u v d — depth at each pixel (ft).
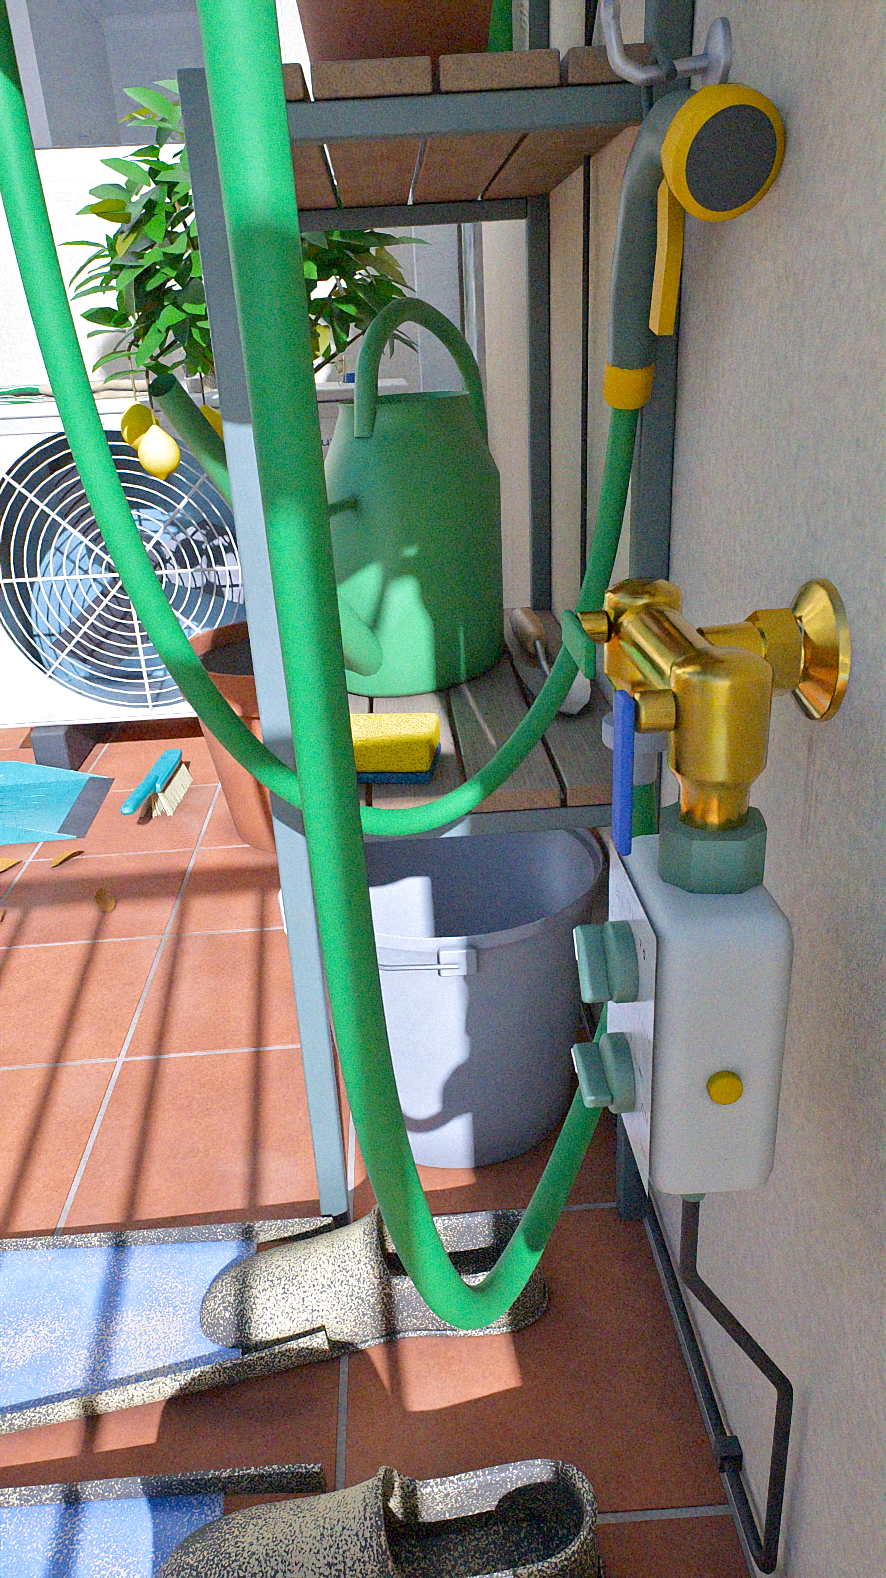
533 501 3.704
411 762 2.394
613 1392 2.431
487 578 3.067
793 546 1.500
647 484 2.102
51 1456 2.371
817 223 1.358
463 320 6.534
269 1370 2.459
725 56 1.641
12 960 4.304
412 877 3.543
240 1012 3.877
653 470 2.092
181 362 4.875
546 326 3.483
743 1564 2.095
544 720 2.155
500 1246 2.735
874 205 1.204
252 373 0.761
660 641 1.379
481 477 2.953
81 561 6.495
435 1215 2.941
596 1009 3.468
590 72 1.829
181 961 4.223
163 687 6.534
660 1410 2.386
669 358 2.012
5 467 5.515
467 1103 2.957
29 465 6.262
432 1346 2.563
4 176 1.354
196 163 1.853
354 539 2.819
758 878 1.290
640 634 1.454
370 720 2.526
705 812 1.260
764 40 1.503
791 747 1.558
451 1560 2.112
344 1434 2.378
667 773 2.306
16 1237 2.954
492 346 5.299
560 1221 2.893
